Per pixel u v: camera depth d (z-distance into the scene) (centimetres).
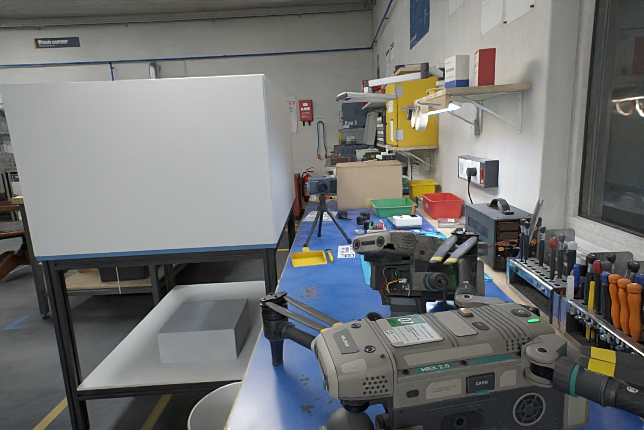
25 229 282.2
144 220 152.6
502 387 48.0
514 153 140.9
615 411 61.7
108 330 269.2
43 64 586.1
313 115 597.1
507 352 49.0
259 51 581.6
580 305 78.7
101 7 543.2
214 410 138.5
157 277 289.5
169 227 153.2
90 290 292.2
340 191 226.7
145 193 150.7
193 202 151.5
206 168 149.1
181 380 167.5
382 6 466.4
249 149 148.0
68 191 150.3
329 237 169.6
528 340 49.5
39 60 590.4
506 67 144.7
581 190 119.7
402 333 50.0
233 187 150.6
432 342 47.8
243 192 151.0
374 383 44.9
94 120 145.5
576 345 79.0
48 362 234.6
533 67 125.7
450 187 220.7
